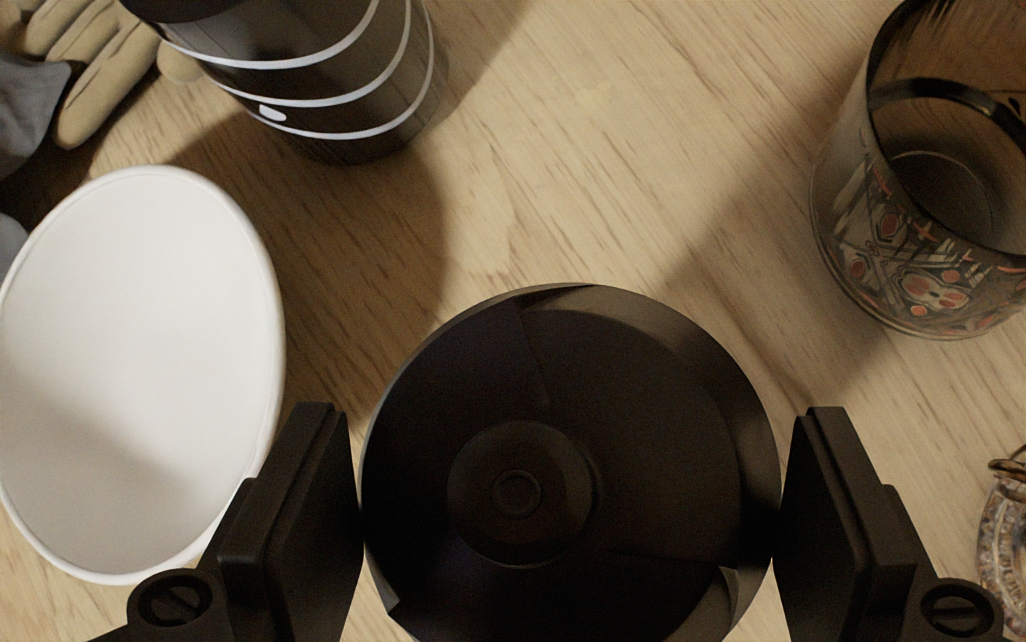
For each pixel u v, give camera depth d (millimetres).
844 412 125
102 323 328
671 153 309
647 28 320
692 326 144
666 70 315
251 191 341
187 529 283
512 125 323
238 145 346
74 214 302
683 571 120
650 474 120
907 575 94
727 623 133
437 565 124
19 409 307
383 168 330
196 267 318
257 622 100
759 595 276
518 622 121
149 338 330
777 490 137
